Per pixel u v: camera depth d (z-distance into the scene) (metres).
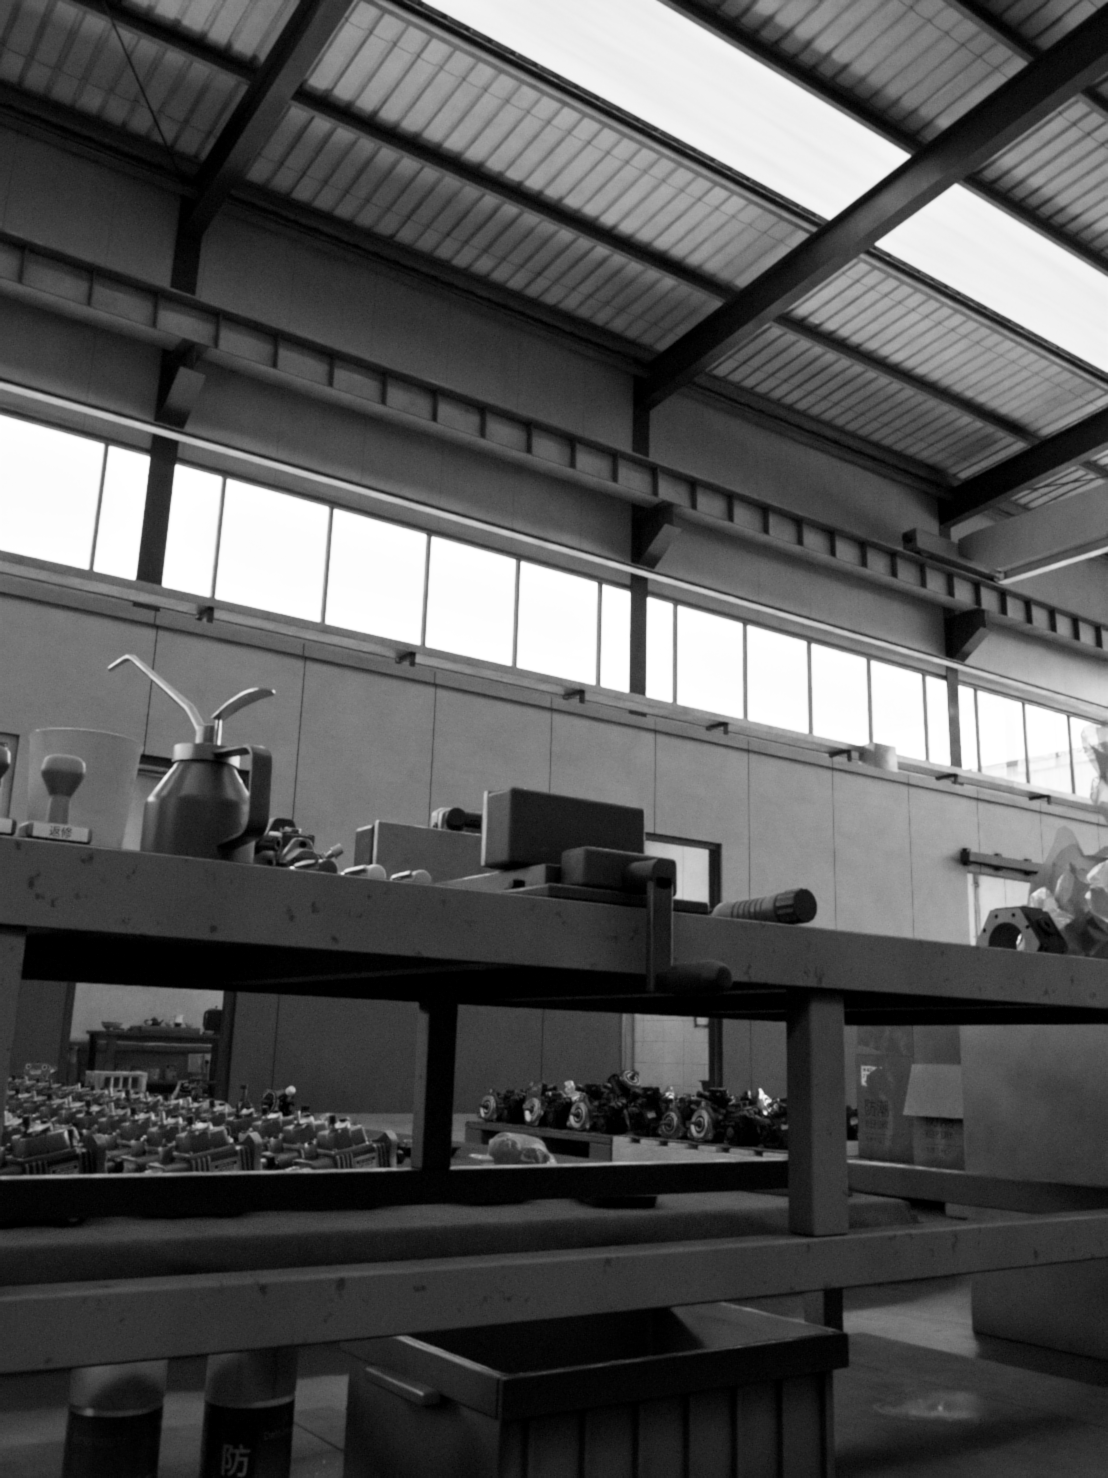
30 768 1.090
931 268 15.248
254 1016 7.779
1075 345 16.770
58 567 7.907
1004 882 14.820
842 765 11.155
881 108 12.859
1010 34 12.025
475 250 14.683
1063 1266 2.028
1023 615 19.875
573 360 16.134
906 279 15.236
